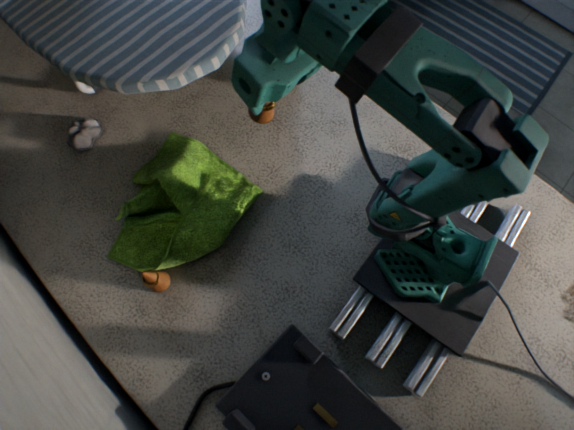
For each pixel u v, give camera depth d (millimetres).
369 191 495
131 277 462
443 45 218
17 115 560
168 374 420
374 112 540
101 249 476
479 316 408
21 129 550
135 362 425
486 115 212
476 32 1770
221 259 468
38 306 434
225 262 466
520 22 1795
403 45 209
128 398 436
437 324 406
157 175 460
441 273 386
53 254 475
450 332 403
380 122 534
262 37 233
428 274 411
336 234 475
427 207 272
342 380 402
